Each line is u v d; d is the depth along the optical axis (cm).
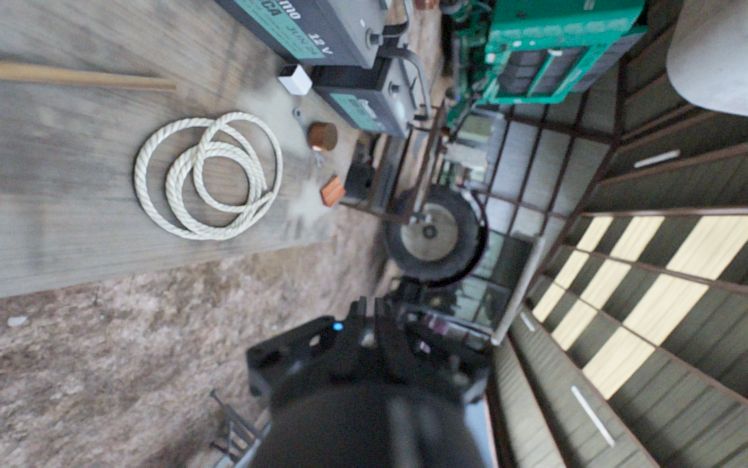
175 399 104.9
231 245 41.3
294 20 25.3
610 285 484.2
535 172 819.4
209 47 25.7
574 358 473.0
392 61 39.4
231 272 123.4
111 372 73.9
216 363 128.3
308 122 50.1
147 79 19.9
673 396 260.0
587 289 557.8
